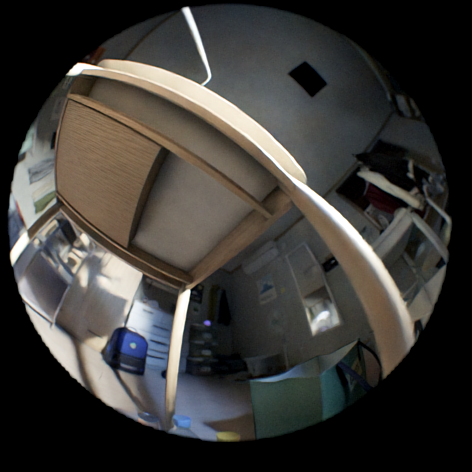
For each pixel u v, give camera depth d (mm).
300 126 1380
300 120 1326
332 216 137
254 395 118
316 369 210
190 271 499
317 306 1128
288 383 112
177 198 330
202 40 535
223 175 231
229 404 221
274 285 1984
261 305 1932
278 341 1269
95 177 199
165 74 141
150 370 580
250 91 1136
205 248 436
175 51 621
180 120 219
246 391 400
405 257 475
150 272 411
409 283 337
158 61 689
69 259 684
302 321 1233
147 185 248
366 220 1155
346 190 1568
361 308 733
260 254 2420
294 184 223
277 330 1142
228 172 294
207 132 239
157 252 454
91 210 250
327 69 659
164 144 179
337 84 795
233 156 272
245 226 335
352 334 627
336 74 664
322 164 1682
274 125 1412
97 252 1033
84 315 509
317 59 578
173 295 1921
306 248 1743
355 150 1435
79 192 212
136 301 1147
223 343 1731
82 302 576
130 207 252
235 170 291
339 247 112
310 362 241
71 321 343
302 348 946
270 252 2289
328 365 195
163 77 146
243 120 225
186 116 214
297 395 69
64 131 96
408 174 230
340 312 902
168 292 1900
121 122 151
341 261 108
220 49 685
